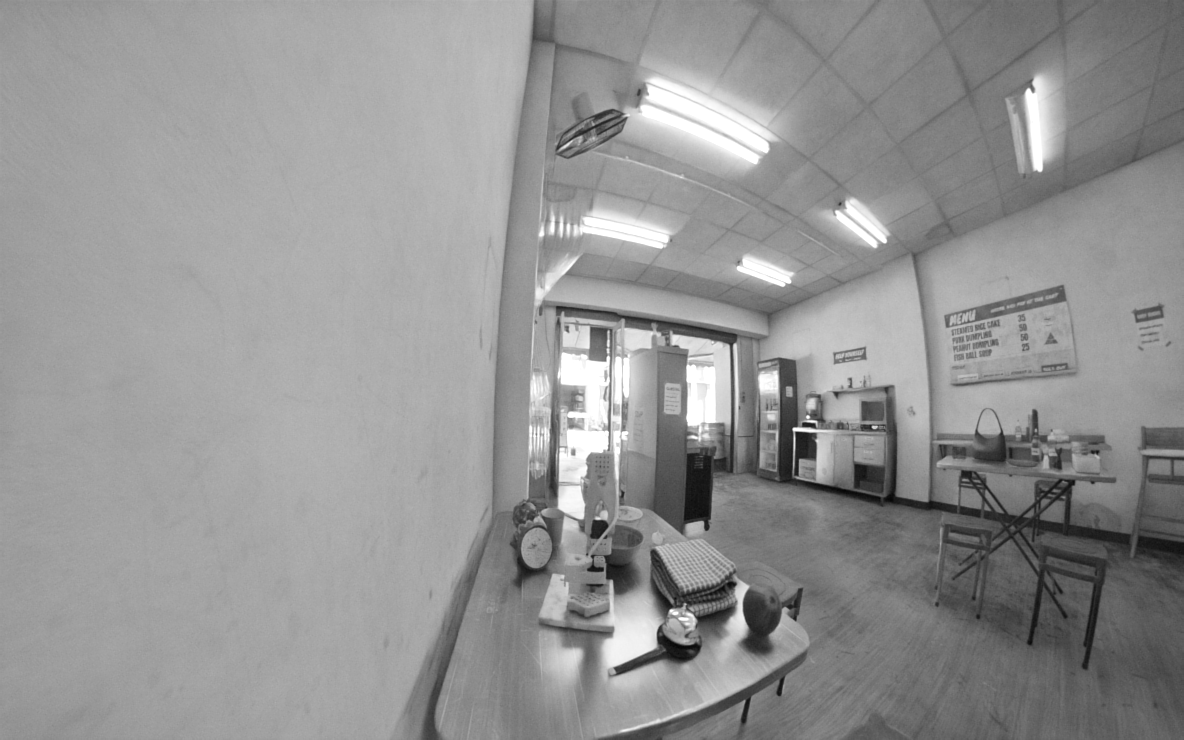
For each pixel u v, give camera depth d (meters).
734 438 5.216
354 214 0.157
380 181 0.183
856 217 1.907
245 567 0.071
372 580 0.187
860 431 2.658
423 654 0.274
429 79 0.229
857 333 3.063
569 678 0.310
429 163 0.276
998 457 0.708
